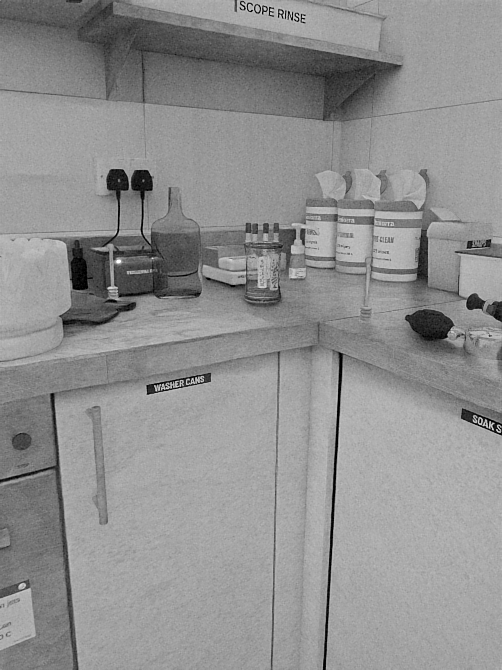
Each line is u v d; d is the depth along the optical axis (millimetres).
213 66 1386
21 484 748
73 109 1231
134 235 1359
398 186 1313
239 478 956
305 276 1339
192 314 960
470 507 753
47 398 741
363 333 851
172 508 893
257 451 964
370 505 929
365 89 1541
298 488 1041
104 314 933
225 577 990
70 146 1245
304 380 987
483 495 733
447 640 821
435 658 847
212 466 918
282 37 1208
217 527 954
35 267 684
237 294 1147
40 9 1060
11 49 1141
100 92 1254
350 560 995
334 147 1648
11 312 673
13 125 1174
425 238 1412
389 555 905
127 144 1314
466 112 1284
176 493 891
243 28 1155
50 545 791
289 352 953
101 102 1260
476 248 1168
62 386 707
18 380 676
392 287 1245
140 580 891
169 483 879
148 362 766
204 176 1440
